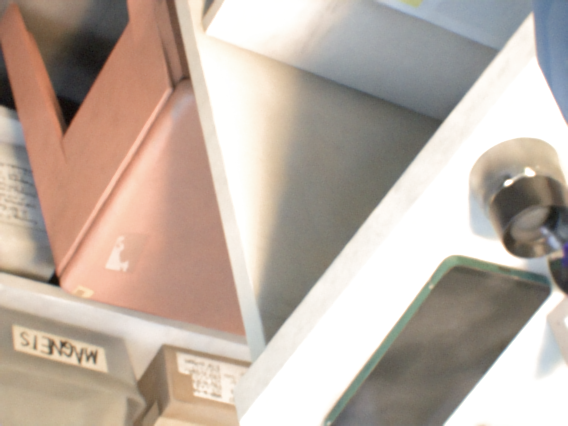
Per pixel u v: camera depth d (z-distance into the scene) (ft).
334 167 3.670
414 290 2.689
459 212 2.562
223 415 5.106
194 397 5.057
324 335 2.733
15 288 4.846
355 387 2.825
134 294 4.537
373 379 2.805
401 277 2.656
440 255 2.633
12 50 5.333
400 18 3.878
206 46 3.758
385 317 2.728
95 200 4.355
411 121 4.068
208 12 3.813
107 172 4.325
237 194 3.354
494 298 2.700
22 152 5.508
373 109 3.999
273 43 3.860
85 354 4.924
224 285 4.582
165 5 4.254
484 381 2.927
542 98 2.403
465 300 2.689
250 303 3.121
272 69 3.857
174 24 4.205
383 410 2.880
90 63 5.723
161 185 4.230
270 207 3.388
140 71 4.294
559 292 2.770
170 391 5.020
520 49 2.386
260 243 3.264
